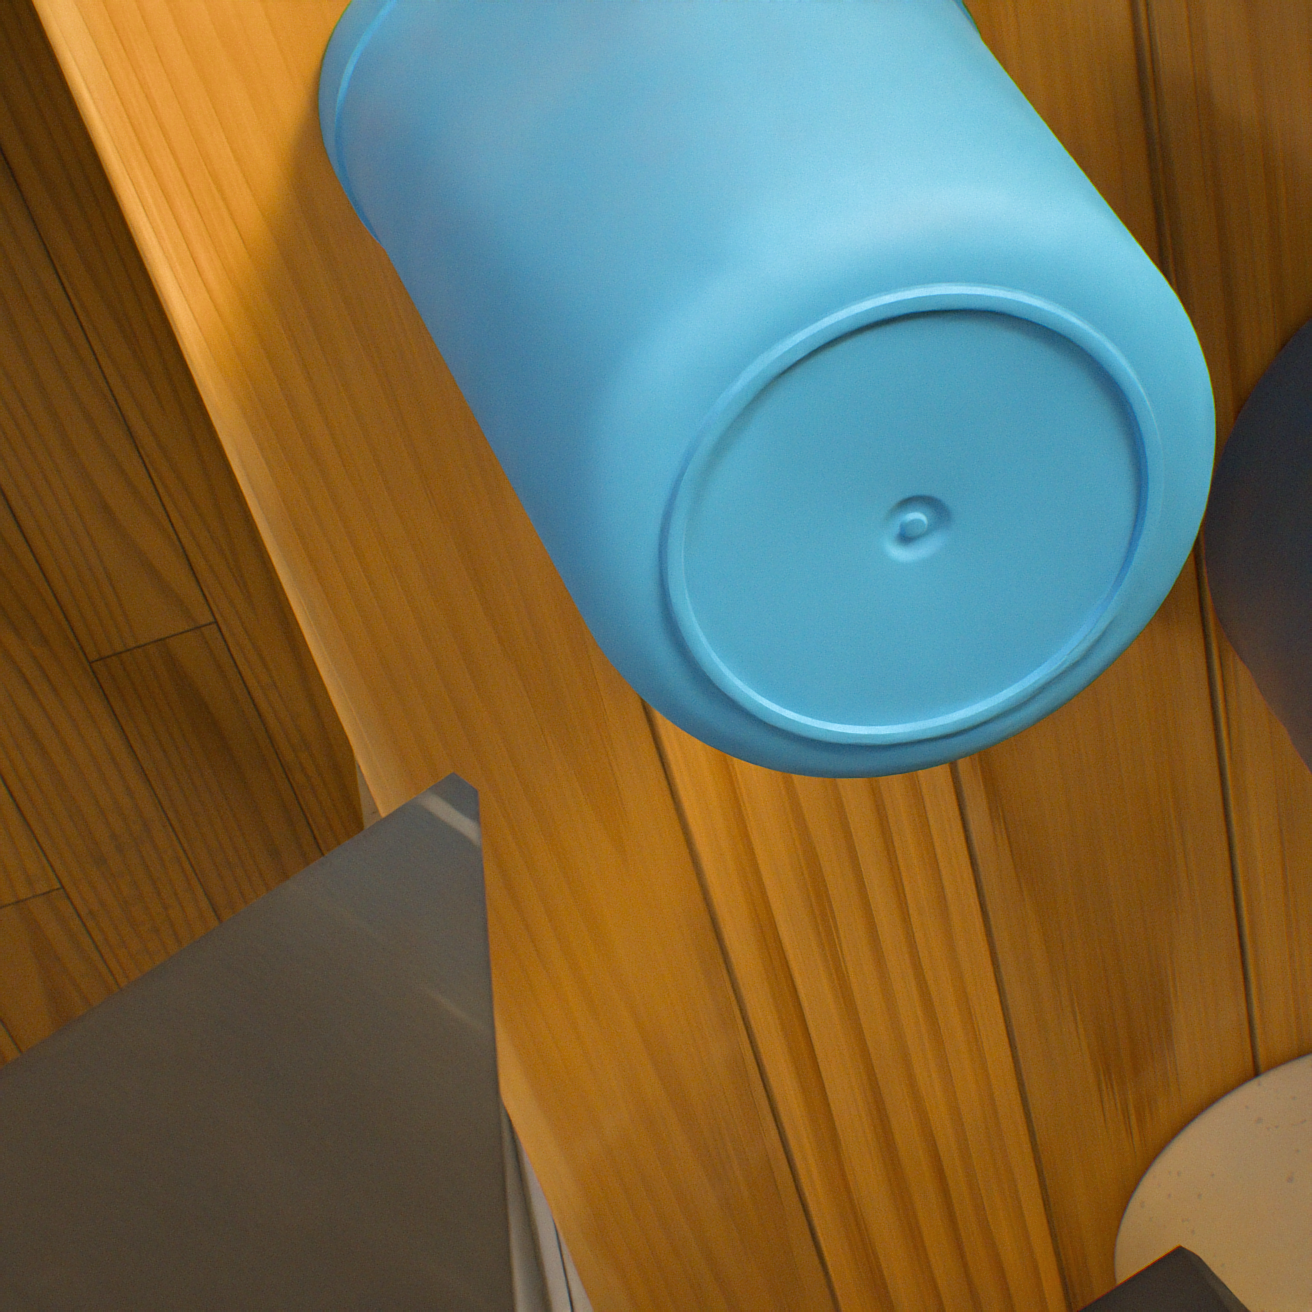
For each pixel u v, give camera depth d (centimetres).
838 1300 35.5
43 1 21.6
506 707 27.6
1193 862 31.6
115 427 122.2
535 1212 94.3
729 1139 32.8
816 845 29.9
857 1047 32.3
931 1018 32.3
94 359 119.7
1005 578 15.7
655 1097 32.0
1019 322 14.6
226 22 22.1
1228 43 24.5
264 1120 5.7
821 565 15.3
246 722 135.0
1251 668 27.4
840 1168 33.7
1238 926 32.5
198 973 6.1
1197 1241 33.1
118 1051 5.4
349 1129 6.0
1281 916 32.6
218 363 24.2
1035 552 15.7
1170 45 24.4
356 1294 5.3
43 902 139.5
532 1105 31.6
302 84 22.6
